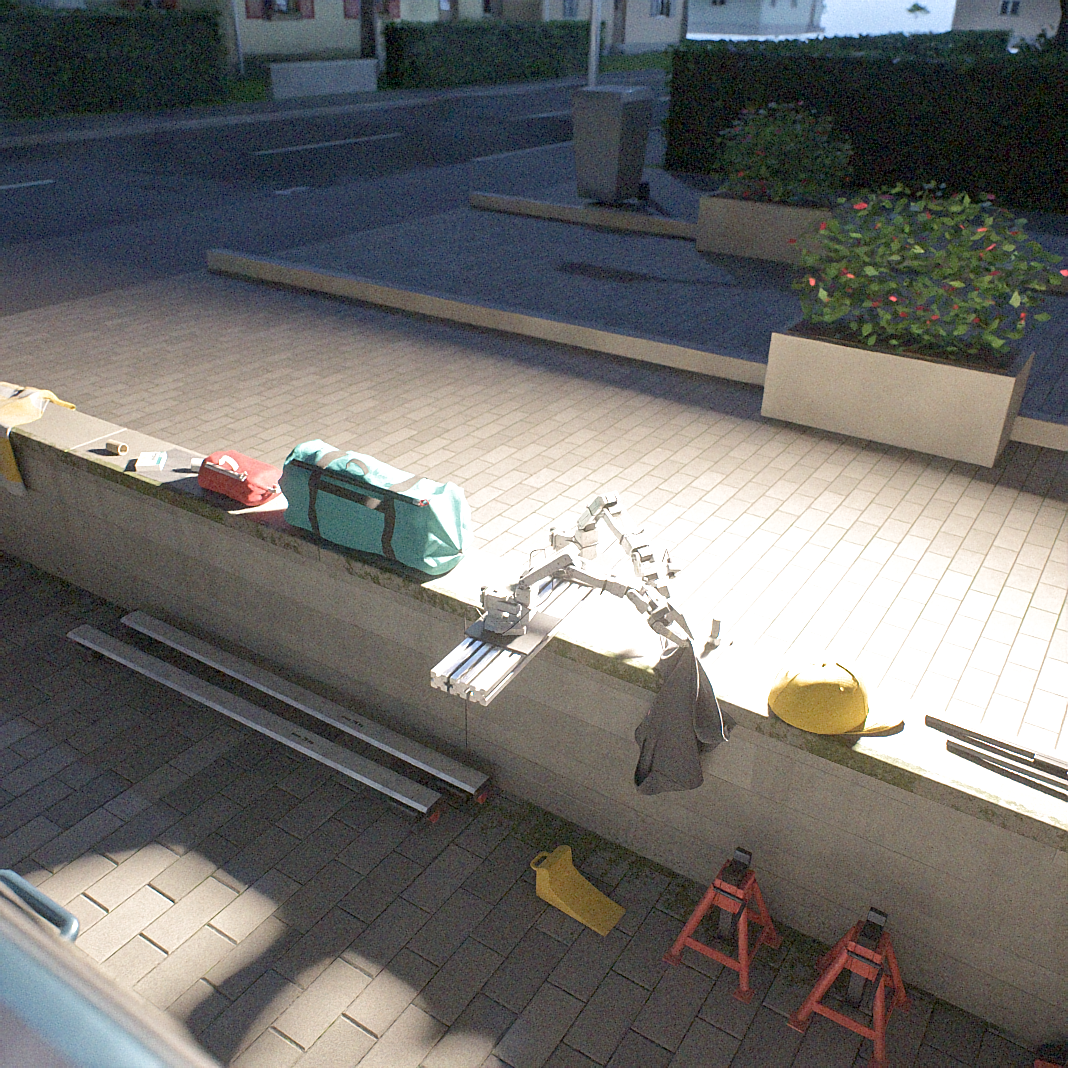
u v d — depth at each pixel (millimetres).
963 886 1941
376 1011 2023
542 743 2447
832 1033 2002
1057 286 7345
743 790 2153
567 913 2240
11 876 1196
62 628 3207
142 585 3199
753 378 5400
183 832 2441
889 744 1942
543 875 2242
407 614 2536
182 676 2832
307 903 2259
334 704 2739
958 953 2011
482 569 2502
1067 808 1797
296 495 2587
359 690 2777
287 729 2639
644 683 2153
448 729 2629
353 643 2708
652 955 2157
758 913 2174
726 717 2063
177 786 2585
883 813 1977
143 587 3200
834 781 2012
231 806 2523
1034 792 1832
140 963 2110
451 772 2506
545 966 2126
